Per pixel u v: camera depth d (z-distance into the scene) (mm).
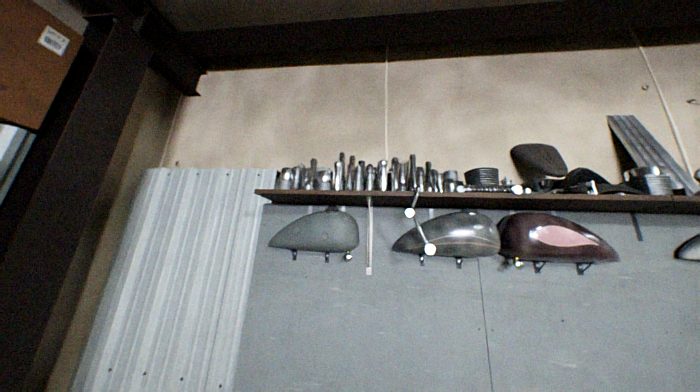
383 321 1033
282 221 1230
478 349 960
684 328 901
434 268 1073
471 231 947
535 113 1450
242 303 1186
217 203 1366
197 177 1446
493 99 1513
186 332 1161
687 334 895
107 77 1207
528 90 1503
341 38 1541
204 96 1832
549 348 933
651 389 860
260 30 1510
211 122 1742
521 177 1351
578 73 1501
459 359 958
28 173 1059
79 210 1102
